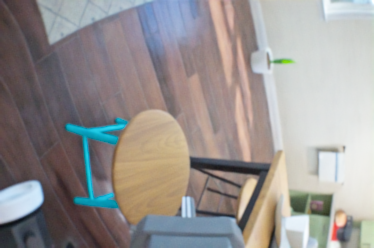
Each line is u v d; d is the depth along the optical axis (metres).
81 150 0.854
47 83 0.693
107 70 0.953
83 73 0.844
